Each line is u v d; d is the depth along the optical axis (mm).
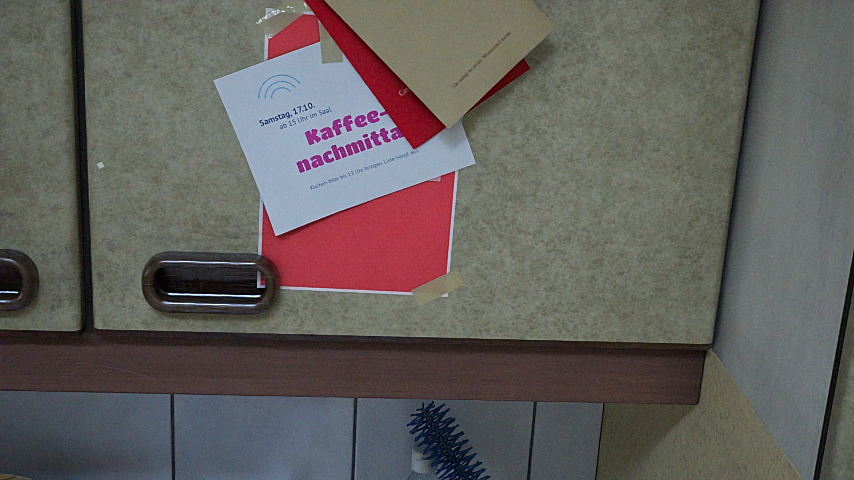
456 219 920
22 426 1327
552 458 1382
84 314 942
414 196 911
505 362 987
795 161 818
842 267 737
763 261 873
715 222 934
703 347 973
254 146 889
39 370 963
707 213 931
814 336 776
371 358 978
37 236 903
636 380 1000
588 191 919
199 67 870
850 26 736
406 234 921
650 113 903
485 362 986
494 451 1375
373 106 885
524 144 904
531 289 943
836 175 750
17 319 923
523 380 993
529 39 852
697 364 999
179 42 863
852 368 728
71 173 891
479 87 861
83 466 1348
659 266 943
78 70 885
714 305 958
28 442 1334
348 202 907
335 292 933
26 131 877
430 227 920
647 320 958
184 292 940
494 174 910
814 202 783
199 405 1332
